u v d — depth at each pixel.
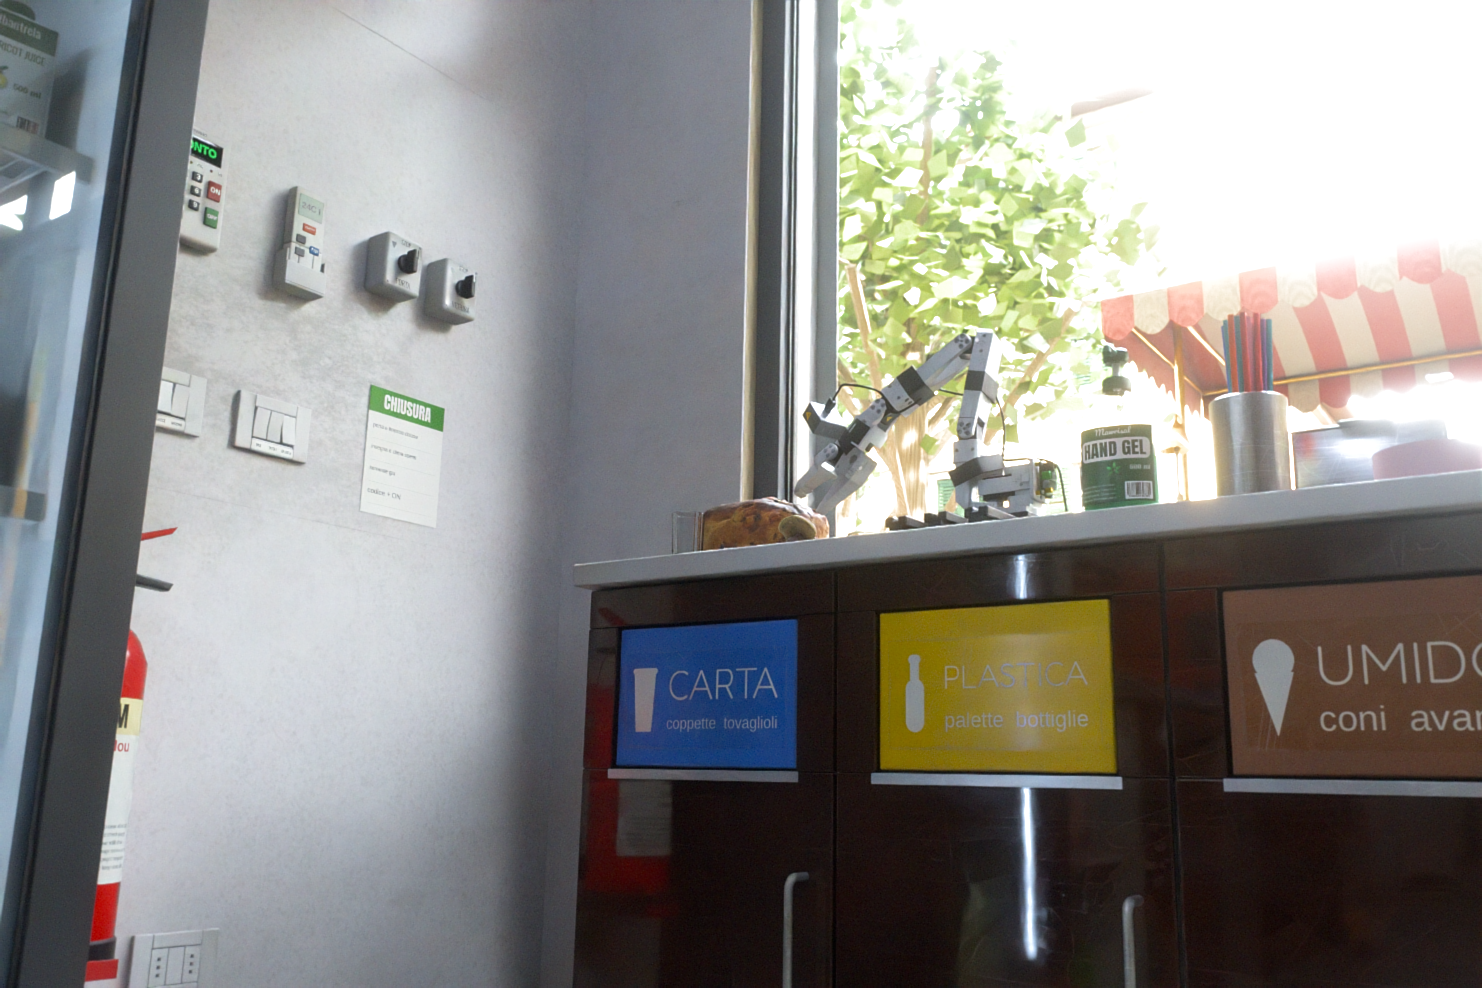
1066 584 1.312
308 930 1.773
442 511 2.058
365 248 1.986
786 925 1.380
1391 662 1.128
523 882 2.117
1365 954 1.094
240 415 1.762
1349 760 1.133
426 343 2.069
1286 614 1.187
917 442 11.689
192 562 1.689
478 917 2.028
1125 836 1.229
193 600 1.684
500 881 2.075
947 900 1.320
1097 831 1.245
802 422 2.262
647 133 2.362
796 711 1.477
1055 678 1.303
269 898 1.729
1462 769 1.082
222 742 1.696
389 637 1.943
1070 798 1.267
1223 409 1.289
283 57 1.897
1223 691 1.205
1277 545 1.200
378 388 1.975
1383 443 1.312
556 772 2.190
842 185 9.907
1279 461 1.262
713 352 2.167
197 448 1.713
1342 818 1.124
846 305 11.807
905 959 1.335
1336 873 1.118
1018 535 1.331
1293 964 1.124
